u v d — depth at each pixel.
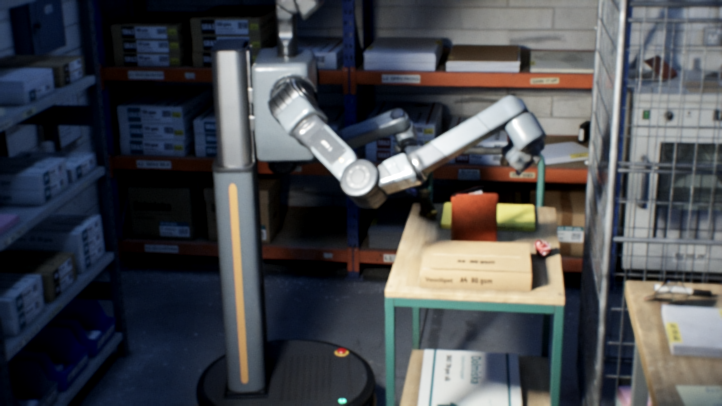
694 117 4.244
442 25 4.869
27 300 3.207
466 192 2.889
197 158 4.624
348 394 3.144
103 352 3.781
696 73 4.630
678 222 3.265
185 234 4.790
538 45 4.830
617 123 2.493
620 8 2.407
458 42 4.884
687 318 2.248
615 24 2.627
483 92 4.946
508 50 4.546
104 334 3.801
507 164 2.670
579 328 3.424
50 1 4.057
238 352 3.090
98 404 3.625
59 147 4.367
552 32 4.799
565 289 4.537
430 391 3.133
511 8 4.792
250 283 3.018
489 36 4.852
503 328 4.165
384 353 3.968
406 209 4.924
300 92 2.666
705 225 3.255
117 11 4.953
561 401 3.590
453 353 3.375
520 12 4.792
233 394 3.134
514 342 4.041
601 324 2.676
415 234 3.055
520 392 3.119
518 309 2.611
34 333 3.208
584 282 3.363
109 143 4.648
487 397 3.092
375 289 4.573
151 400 3.646
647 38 4.740
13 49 3.938
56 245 3.602
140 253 5.054
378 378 3.775
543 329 3.395
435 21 4.868
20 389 3.444
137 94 4.870
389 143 4.482
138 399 3.655
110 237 3.813
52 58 3.528
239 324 3.059
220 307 4.413
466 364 3.299
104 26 4.803
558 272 2.751
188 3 5.030
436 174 4.452
